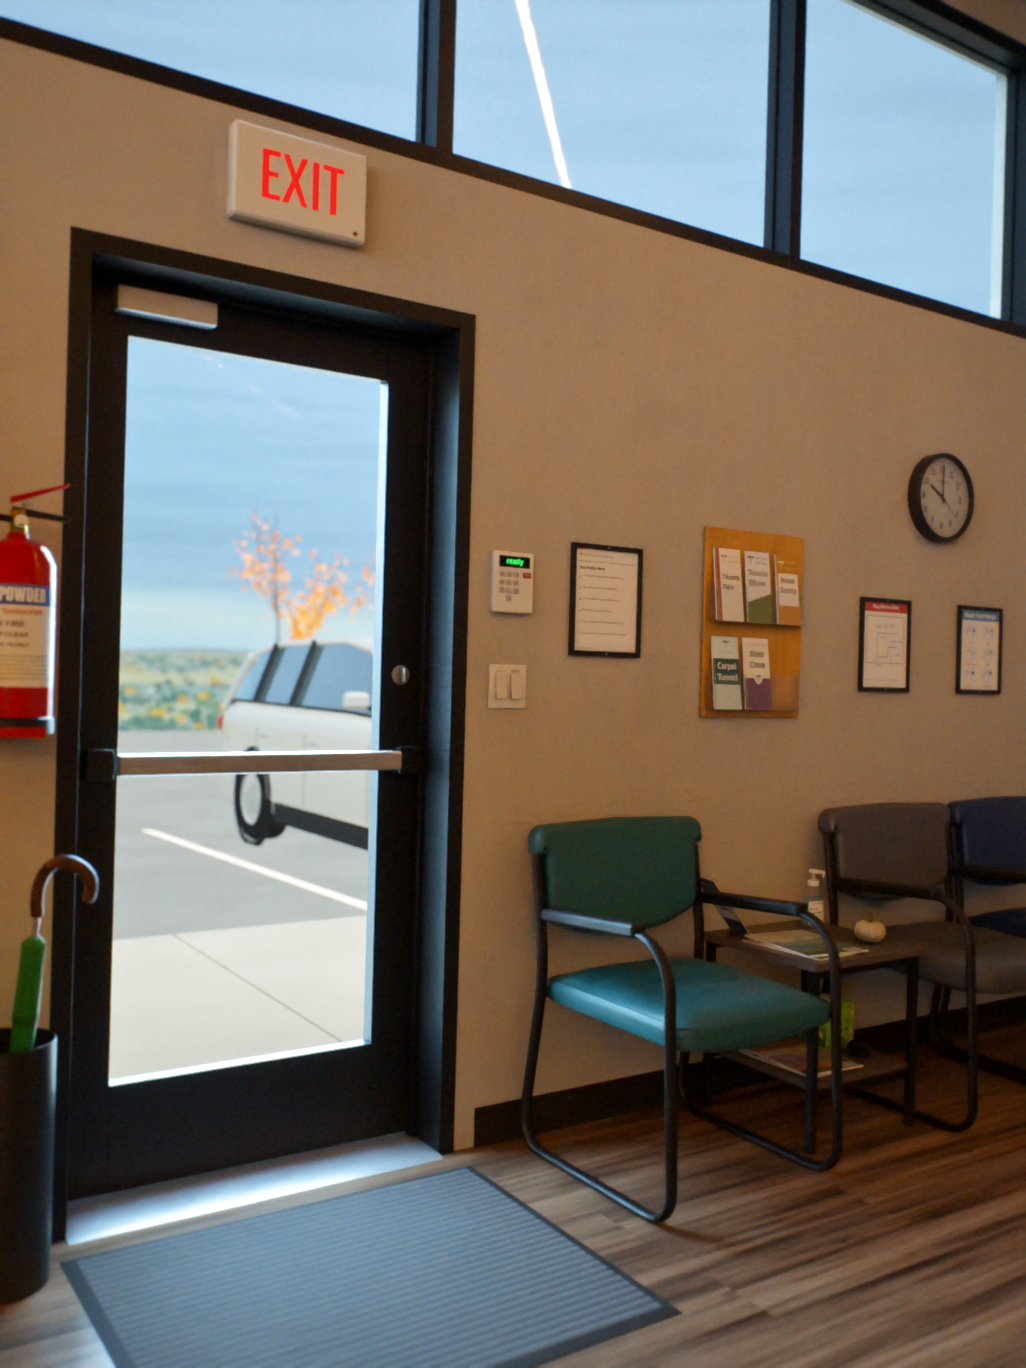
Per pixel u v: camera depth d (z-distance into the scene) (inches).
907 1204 111.21
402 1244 100.11
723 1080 140.93
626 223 131.22
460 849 120.61
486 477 121.82
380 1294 91.99
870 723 154.32
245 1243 99.60
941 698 162.10
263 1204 107.67
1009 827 163.29
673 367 135.23
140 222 102.35
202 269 105.21
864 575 153.26
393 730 123.13
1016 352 170.08
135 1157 109.27
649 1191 112.55
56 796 99.14
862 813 147.34
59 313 98.83
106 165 100.72
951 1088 143.71
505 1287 93.58
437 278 118.34
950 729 163.25
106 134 100.69
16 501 93.27
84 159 99.74
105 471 106.88
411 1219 104.74
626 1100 132.93
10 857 97.38
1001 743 169.54
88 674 106.34
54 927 99.20
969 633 164.68
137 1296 90.74
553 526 126.48
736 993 113.42
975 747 166.31
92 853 106.76
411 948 124.34
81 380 99.72
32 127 97.47
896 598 156.73
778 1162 120.16
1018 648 171.39
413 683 124.32
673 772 136.13
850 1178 116.73
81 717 106.06
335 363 118.95
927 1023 161.32
